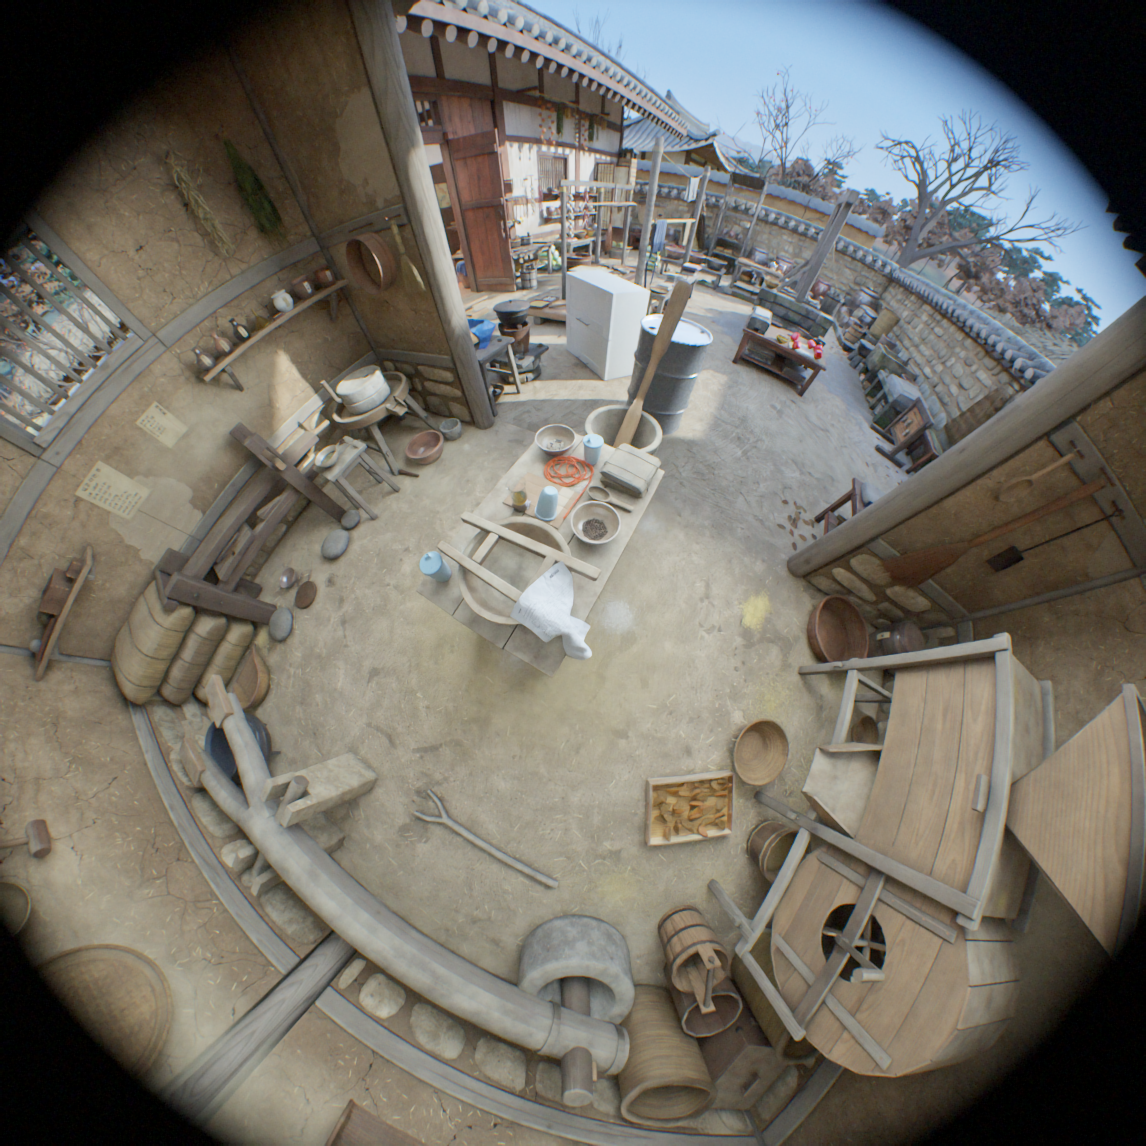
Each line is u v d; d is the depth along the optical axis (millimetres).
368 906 578
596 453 951
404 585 1485
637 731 1234
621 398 2056
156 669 707
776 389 2268
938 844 312
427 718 1241
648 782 1119
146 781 470
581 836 1055
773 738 1138
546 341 2444
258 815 608
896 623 1144
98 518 475
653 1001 609
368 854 959
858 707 1214
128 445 515
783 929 519
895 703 689
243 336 717
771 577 1510
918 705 594
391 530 1614
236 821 585
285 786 704
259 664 1206
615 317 1614
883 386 2076
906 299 2188
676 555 1553
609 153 2641
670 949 685
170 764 622
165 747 655
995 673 375
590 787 1142
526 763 1181
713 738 1210
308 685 1263
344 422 1340
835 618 1405
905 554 867
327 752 1140
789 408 2153
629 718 1256
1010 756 248
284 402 1197
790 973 378
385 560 1541
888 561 964
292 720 1183
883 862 399
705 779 1090
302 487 1264
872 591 1200
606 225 3848
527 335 1785
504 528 768
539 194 2539
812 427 2070
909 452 2044
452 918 865
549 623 677
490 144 1296
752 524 1639
